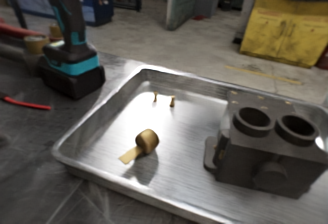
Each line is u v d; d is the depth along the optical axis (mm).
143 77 424
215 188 242
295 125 240
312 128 222
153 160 268
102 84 409
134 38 3383
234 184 245
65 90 361
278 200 234
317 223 218
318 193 247
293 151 205
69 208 211
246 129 216
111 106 326
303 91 2336
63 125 312
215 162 250
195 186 242
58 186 230
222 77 2460
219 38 3771
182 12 4207
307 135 227
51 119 321
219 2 6469
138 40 3319
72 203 216
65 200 218
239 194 238
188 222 210
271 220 215
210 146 282
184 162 269
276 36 2809
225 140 224
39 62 372
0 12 3972
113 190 232
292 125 242
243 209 223
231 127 228
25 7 4028
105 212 211
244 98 289
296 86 2425
